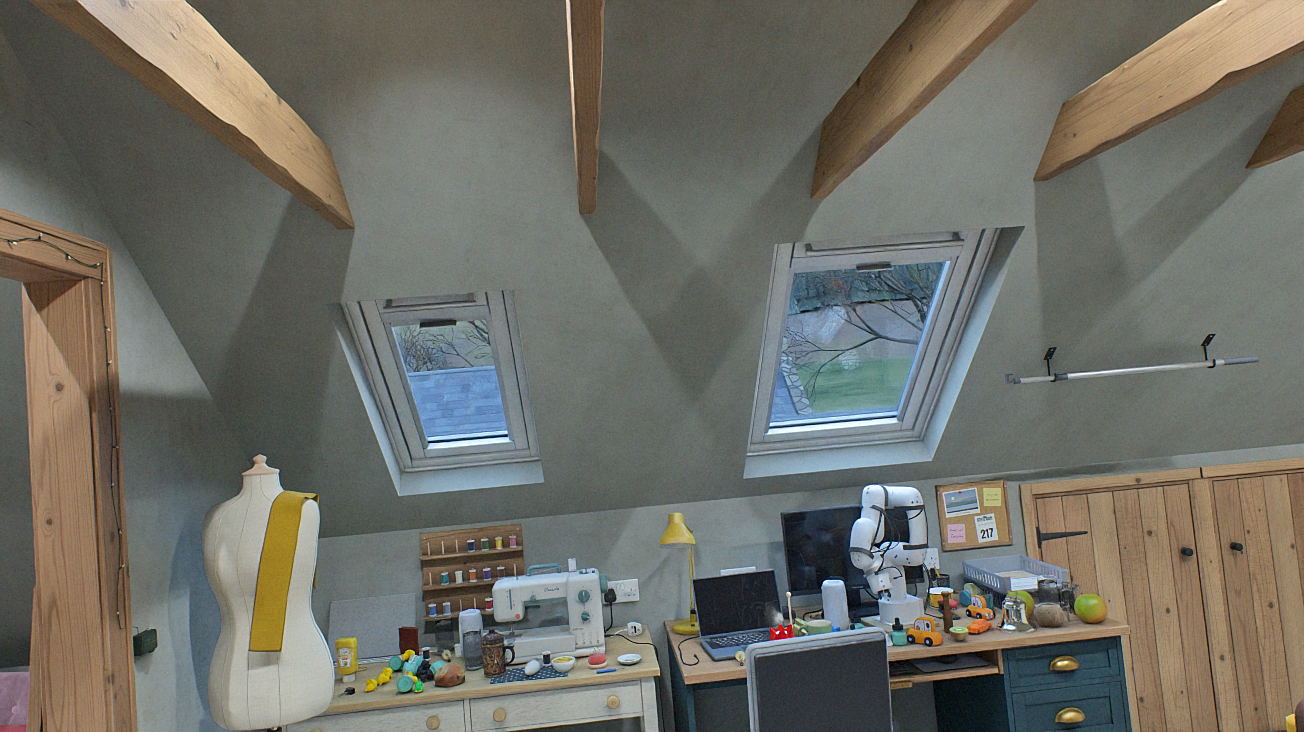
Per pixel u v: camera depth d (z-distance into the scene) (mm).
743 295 2642
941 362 3166
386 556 3339
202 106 1392
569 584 2999
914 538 2954
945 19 1477
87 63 1899
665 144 2218
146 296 2341
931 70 1549
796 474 3382
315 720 2715
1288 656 3583
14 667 3765
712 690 3401
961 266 2837
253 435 2849
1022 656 2811
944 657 2860
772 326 2941
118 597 2050
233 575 2243
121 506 2087
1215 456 3616
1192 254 2738
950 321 3033
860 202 2430
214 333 2508
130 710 2059
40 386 2015
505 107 2091
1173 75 1851
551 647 2969
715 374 2894
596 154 1813
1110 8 2086
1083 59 2179
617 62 2039
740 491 3424
